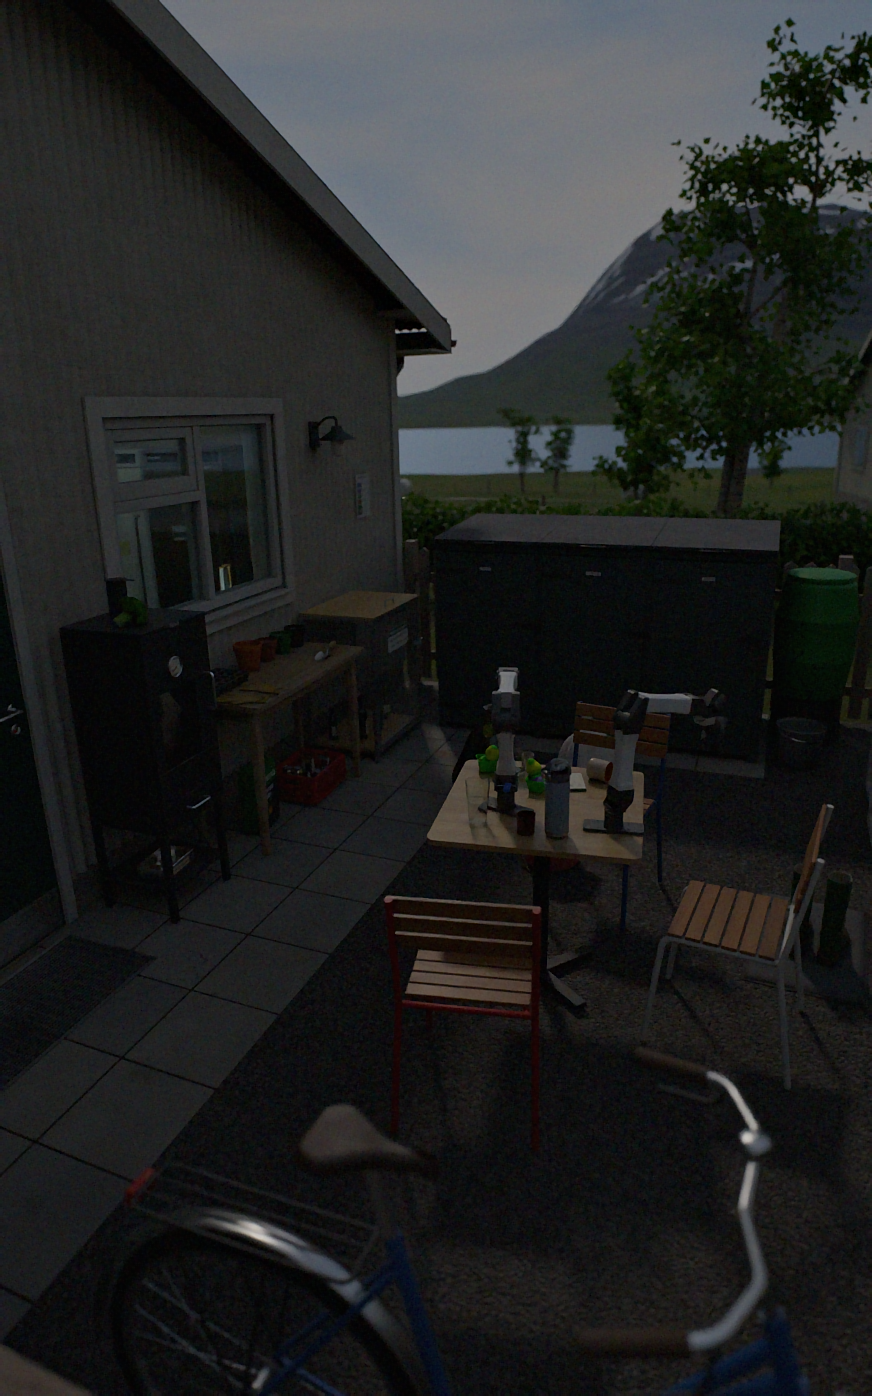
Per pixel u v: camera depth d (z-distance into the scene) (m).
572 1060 2.839
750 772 5.056
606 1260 2.143
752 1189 1.175
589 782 3.198
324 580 5.558
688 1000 3.112
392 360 6.129
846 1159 2.408
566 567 5.243
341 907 3.781
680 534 5.232
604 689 5.389
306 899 3.851
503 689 2.830
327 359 5.313
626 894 3.471
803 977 3.195
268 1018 3.082
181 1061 2.877
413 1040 2.955
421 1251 2.184
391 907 2.303
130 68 3.499
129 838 4.034
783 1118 2.565
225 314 4.322
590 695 5.437
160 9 3.212
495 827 2.871
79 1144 2.539
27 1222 2.276
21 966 3.404
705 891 2.977
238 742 4.843
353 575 5.958
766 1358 1.163
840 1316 1.970
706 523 5.508
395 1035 2.497
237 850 4.308
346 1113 1.412
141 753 3.447
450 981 2.543
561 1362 1.901
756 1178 1.193
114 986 3.273
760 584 4.840
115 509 3.747
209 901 3.853
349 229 4.787
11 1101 2.706
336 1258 1.396
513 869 4.059
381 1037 2.974
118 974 3.342
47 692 3.491
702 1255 2.144
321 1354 1.933
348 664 4.892
